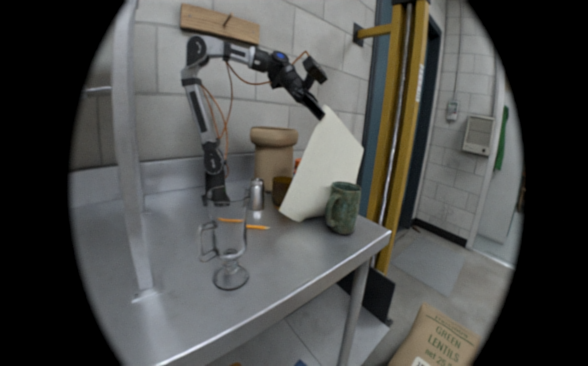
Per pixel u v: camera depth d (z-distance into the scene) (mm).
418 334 880
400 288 1729
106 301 288
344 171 646
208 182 658
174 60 671
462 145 2297
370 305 1299
